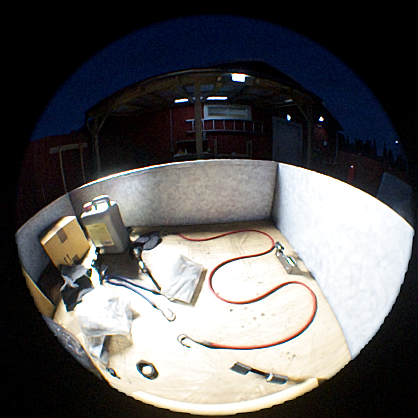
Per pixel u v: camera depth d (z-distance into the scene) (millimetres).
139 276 350
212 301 288
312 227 337
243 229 600
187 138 2947
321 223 292
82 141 982
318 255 297
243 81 1056
